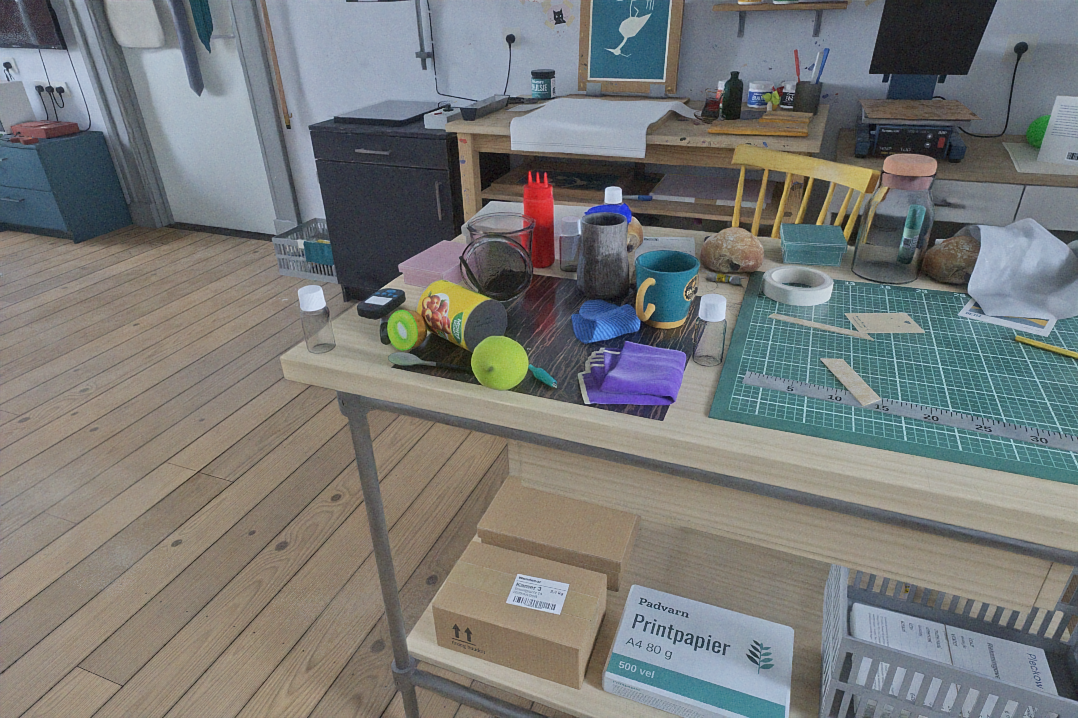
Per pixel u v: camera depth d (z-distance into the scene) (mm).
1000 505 637
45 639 1596
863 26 2424
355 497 1993
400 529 1873
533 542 1389
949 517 661
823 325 949
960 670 969
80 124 4107
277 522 1911
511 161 3164
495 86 3028
